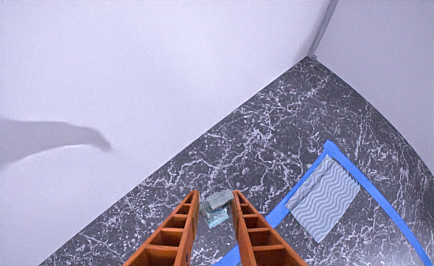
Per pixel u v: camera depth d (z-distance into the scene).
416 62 0.361
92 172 0.280
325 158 0.481
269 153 0.490
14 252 0.196
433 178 0.444
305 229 0.397
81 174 0.261
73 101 0.177
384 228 0.382
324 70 0.659
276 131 0.522
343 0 0.446
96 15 0.134
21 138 0.142
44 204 0.225
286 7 0.343
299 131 0.524
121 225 0.388
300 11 0.395
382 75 0.494
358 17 0.444
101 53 0.167
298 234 0.392
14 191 0.161
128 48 0.187
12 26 0.076
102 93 0.202
